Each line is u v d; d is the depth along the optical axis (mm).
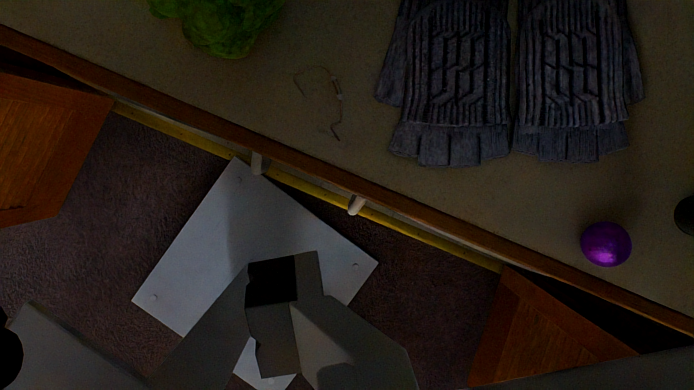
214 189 1319
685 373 52
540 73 419
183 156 1326
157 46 428
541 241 452
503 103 420
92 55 427
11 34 424
